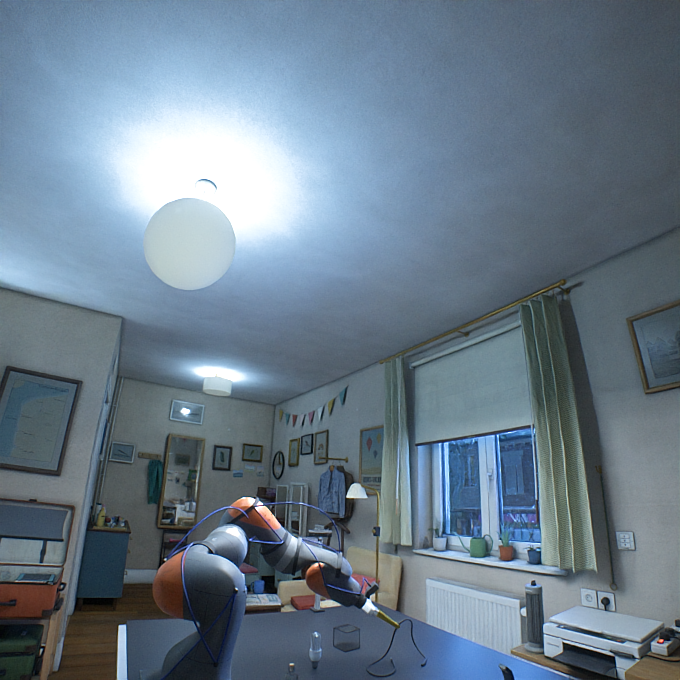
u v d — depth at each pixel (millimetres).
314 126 1363
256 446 5606
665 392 1643
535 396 2113
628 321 1857
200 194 1669
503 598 1959
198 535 4762
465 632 2092
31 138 1352
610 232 1819
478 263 2181
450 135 1371
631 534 1600
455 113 1277
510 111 1246
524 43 1015
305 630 1516
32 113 1245
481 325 2830
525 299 2350
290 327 3141
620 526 1660
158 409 5043
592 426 1927
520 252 2051
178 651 793
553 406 2026
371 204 1767
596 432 1899
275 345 3537
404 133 1378
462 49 1054
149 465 4653
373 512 3366
